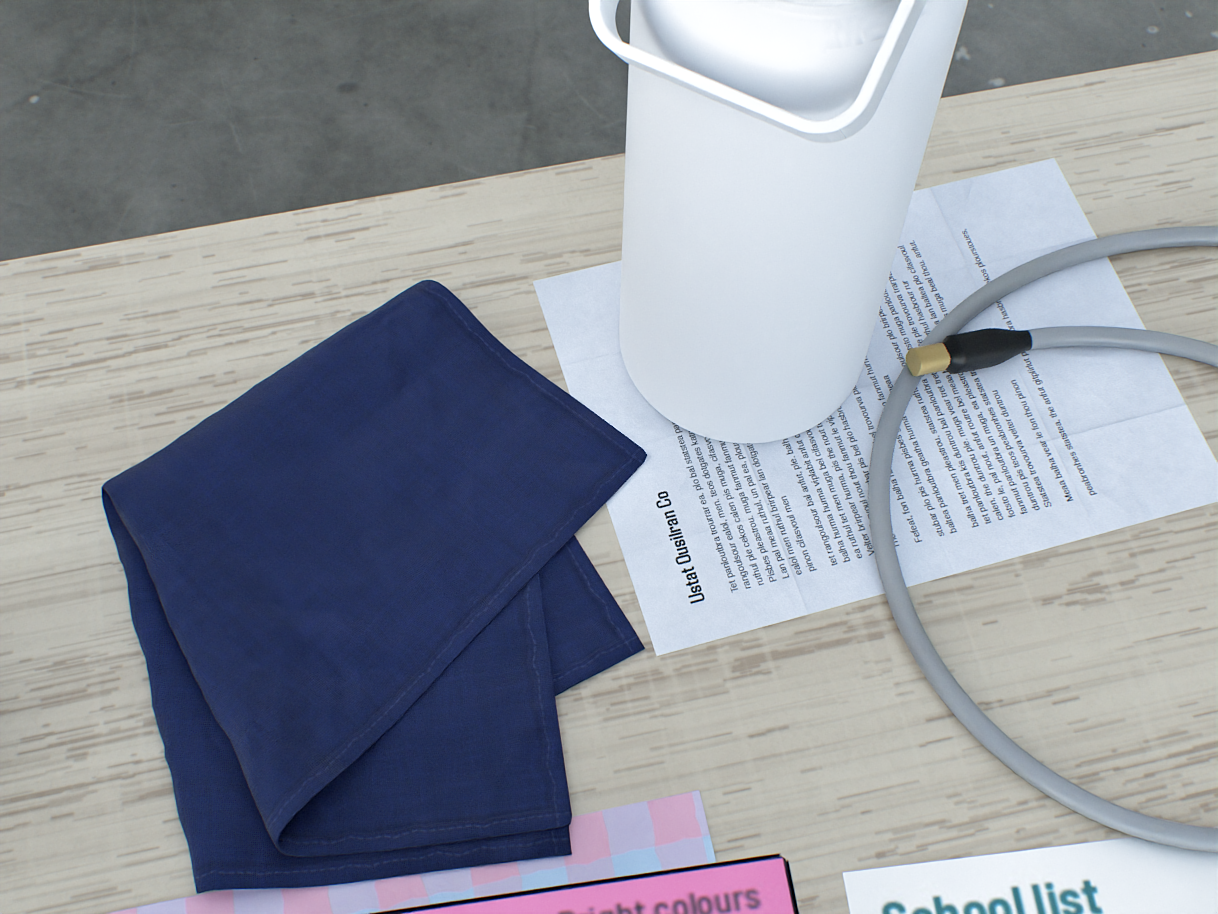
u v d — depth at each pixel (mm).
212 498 552
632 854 511
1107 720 536
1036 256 623
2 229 1784
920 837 516
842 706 537
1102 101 661
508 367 595
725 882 347
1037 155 647
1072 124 655
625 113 1875
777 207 459
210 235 622
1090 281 618
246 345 599
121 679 537
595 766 526
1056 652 547
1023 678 542
